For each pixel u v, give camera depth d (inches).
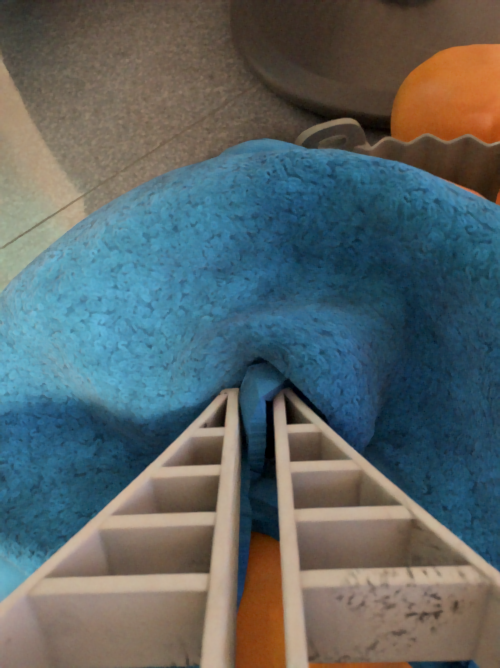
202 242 4.76
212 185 4.60
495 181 7.27
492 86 7.08
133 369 5.01
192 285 5.07
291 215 4.61
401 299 4.91
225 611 2.92
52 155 10.49
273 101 10.50
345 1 10.78
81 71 11.56
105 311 4.96
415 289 4.89
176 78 11.12
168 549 3.60
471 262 4.08
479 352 4.35
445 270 4.30
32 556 5.04
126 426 5.20
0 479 5.29
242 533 4.49
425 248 4.28
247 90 10.71
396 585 2.97
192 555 3.62
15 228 9.73
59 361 5.17
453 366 4.83
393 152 7.23
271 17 10.80
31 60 11.92
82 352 4.96
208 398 5.00
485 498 4.45
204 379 4.89
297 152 4.47
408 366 5.19
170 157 10.12
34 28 12.45
